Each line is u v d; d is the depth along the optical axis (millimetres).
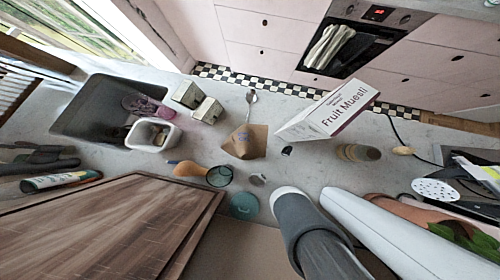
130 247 153
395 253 165
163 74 433
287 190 317
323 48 809
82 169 359
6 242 132
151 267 138
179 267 143
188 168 311
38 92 411
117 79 474
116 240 157
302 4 644
